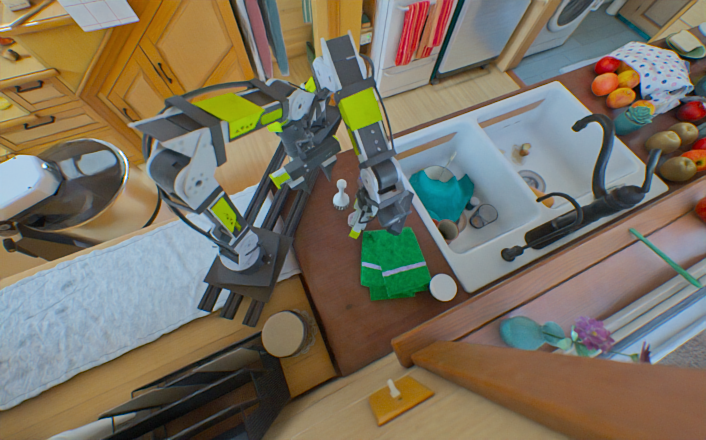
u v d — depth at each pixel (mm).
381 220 592
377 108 521
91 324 723
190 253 807
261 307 699
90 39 1236
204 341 719
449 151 1128
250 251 628
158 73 1474
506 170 919
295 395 677
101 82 1390
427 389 311
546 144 1195
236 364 618
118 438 467
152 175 366
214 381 684
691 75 1149
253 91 471
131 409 535
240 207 873
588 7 2215
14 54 1258
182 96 367
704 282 488
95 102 1457
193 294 759
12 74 1239
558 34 2432
